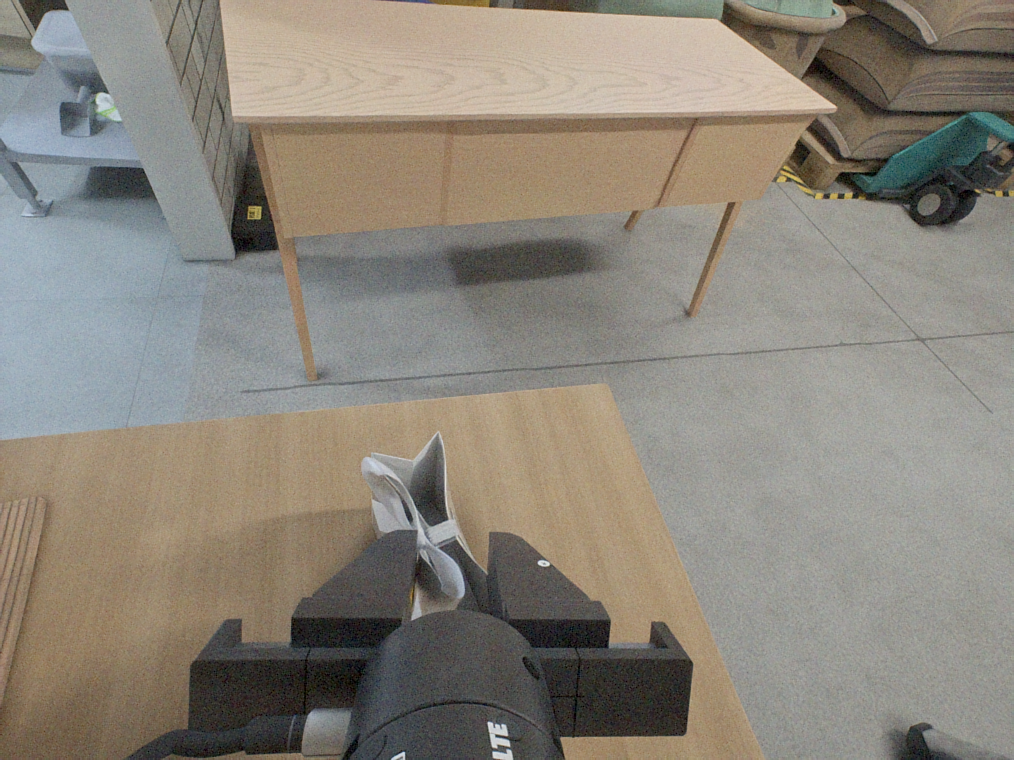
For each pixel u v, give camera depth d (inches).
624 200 53.29
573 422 16.93
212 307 61.75
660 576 14.21
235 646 6.37
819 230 94.19
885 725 45.27
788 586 51.43
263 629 11.99
